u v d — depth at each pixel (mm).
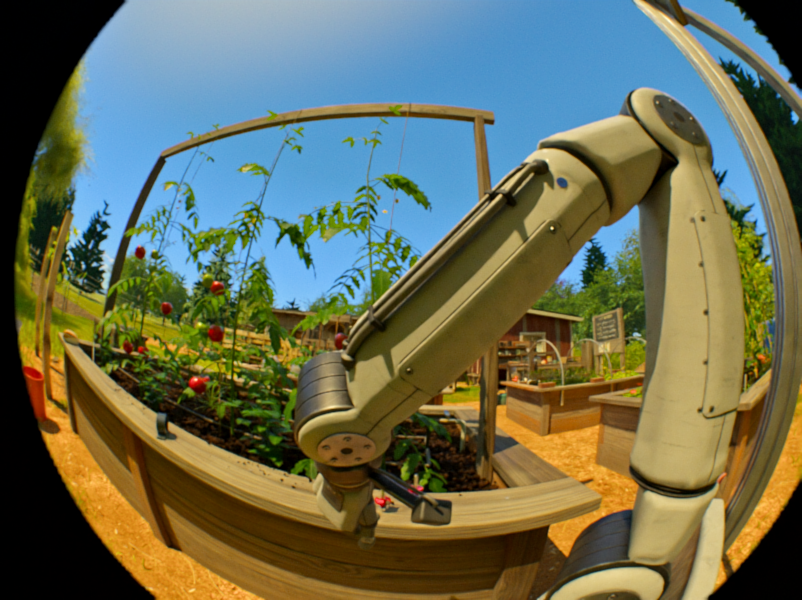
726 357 86
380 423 153
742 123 110
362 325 162
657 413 122
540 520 318
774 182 86
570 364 5012
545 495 393
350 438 145
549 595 88
